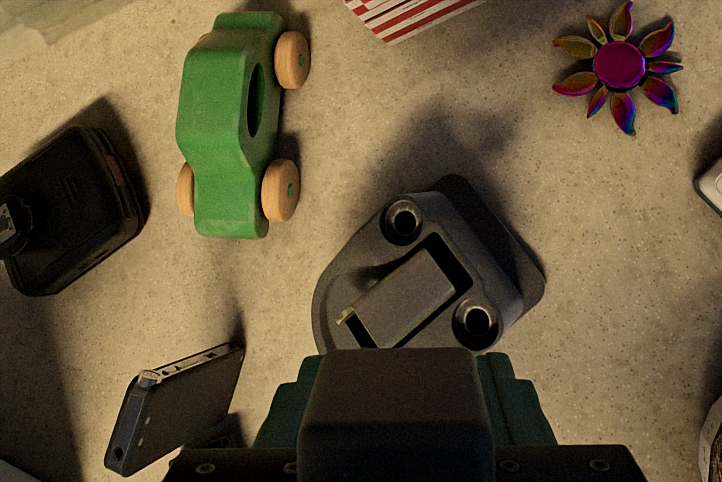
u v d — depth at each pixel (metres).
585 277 0.340
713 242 0.331
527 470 0.134
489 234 0.349
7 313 0.411
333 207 0.381
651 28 0.367
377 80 0.396
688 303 0.326
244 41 0.367
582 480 0.130
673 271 0.331
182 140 0.350
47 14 0.468
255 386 0.363
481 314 0.330
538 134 0.365
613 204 0.346
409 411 0.113
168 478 0.134
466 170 0.369
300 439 0.109
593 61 0.359
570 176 0.355
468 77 0.384
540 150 0.363
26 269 0.378
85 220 0.378
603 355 0.328
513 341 0.339
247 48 0.359
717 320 0.321
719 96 0.349
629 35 0.360
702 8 0.364
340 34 0.410
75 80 0.447
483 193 0.363
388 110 0.389
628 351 0.326
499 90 0.377
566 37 0.367
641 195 0.344
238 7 0.433
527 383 0.194
